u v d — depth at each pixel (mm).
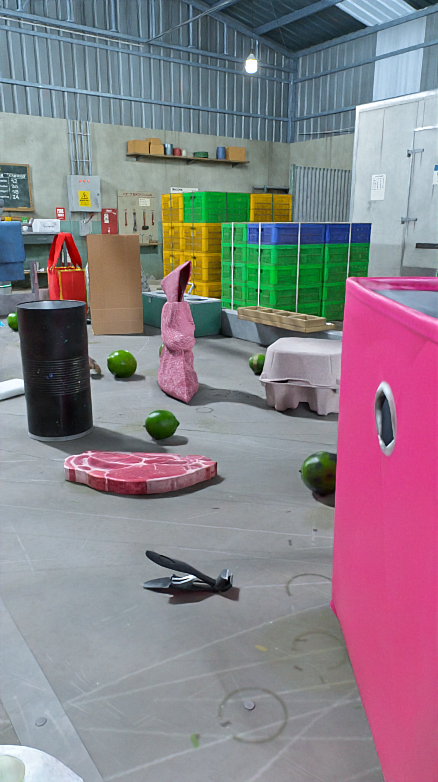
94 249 1659
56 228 9123
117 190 9996
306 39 11123
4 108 8848
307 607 498
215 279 6074
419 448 260
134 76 9902
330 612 492
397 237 7178
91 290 1676
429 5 9266
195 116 10734
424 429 253
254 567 556
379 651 336
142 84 10027
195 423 954
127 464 742
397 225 7151
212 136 10889
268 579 537
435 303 430
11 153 8918
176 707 396
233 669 430
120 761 357
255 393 1122
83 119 9562
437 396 238
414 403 265
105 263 1678
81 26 9072
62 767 282
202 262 5975
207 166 10970
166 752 363
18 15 8534
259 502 684
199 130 10873
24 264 9400
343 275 5530
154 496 699
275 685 415
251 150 11470
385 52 10002
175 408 1031
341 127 11026
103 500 689
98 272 1674
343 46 10683
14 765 267
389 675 315
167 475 709
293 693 408
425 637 250
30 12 8768
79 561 565
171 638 461
